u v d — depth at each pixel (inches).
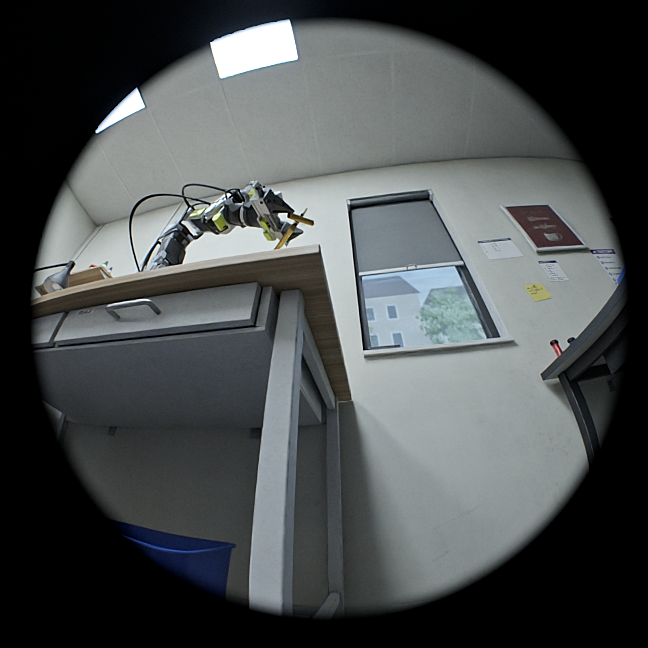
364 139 77.00
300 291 19.12
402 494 30.22
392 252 59.70
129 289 18.90
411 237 62.09
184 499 32.85
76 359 19.72
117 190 85.19
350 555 27.01
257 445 36.41
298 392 15.50
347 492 31.29
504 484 28.73
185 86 62.21
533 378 35.93
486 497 28.31
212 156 79.39
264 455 12.50
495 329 44.70
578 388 30.47
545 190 64.84
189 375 21.70
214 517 31.15
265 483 11.70
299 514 30.43
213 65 58.71
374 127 74.17
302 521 29.91
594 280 44.42
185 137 73.91
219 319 16.72
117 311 18.99
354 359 42.53
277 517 10.76
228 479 33.99
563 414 32.04
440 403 36.25
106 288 18.70
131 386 23.90
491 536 25.58
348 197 74.27
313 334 24.15
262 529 10.51
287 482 11.69
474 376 37.77
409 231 63.69
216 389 24.08
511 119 69.41
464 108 68.60
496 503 27.66
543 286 45.47
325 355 27.31
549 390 34.42
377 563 26.11
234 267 17.56
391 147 78.85
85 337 17.88
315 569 26.50
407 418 35.74
